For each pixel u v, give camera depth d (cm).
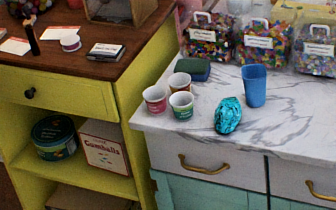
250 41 172.7
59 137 211.1
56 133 213.0
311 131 154.8
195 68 176.9
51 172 210.9
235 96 169.8
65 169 211.1
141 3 179.6
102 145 200.0
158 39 187.3
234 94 170.5
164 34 190.4
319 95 165.1
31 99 184.7
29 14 189.6
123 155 197.7
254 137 156.1
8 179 277.6
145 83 184.1
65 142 211.8
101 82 167.6
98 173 207.3
